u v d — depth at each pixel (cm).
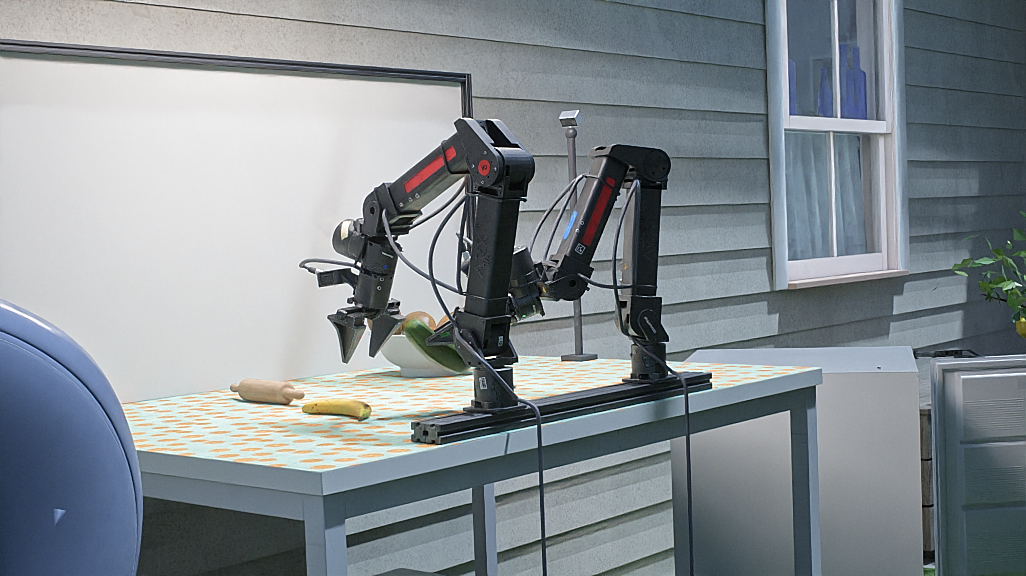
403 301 335.7
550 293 245.2
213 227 294.7
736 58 483.6
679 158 458.3
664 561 452.0
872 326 561.4
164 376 285.8
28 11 283.0
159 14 306.6
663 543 450.7
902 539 322.5
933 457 373.4
